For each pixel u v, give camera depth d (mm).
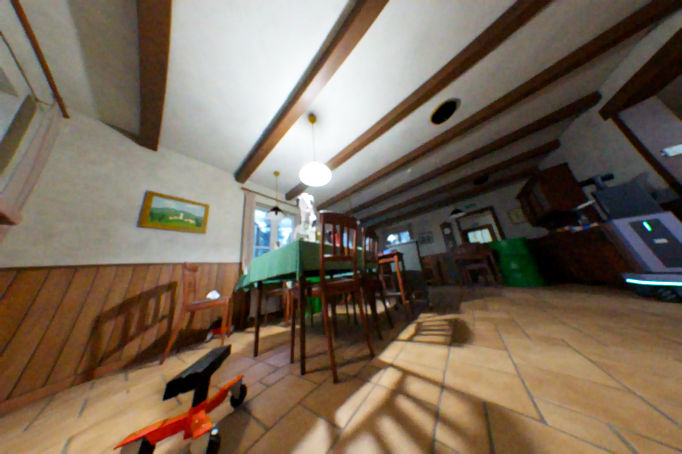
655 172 2460
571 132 3291
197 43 1619
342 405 711
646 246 2187
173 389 621
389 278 3228
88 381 1770
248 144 2629
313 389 844
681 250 2100
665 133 2410
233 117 2225
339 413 673
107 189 2097
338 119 2410
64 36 1636
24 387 1644
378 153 3168
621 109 2592
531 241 4544
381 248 7729
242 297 2660
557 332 1273
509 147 3586
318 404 737
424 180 4065
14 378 1630
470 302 2394
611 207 2335
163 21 1424
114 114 2150
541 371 847
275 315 3084
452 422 595
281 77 1875
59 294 1783
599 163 3001
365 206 5079
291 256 1139
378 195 4787
